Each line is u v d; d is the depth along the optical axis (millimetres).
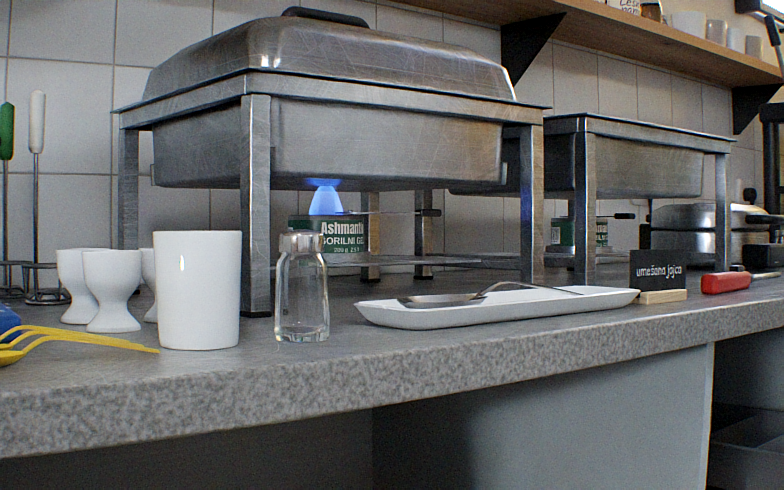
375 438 1374
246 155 719
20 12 992
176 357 501
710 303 837
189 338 529
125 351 521
